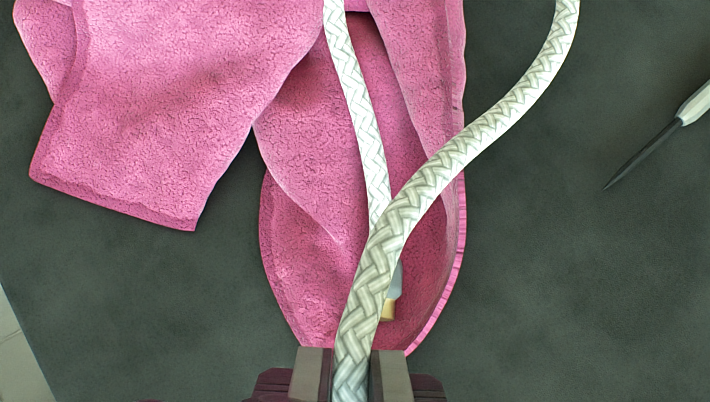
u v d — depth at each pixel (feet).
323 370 0.522
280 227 0.934
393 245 0.591
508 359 0.900
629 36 1.010
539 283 0.923
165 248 0.942
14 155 0.977
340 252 0.922
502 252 0.934
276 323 0.915
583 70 0.997
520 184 0.957
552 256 0.932
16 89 1.002
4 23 1.030
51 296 0.927
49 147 0.961
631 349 0.900
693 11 1.019
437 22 0.903
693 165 0.960
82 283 0.931
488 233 0.941
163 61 0.957
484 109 0.984
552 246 0.935
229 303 0.923
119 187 0.947
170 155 0.933
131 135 0.947
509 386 0.891
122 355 0.907
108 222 0.951
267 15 0.918
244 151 0.974
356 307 0.567
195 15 0.926
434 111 0.886
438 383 0.548
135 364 0.904
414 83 0.909
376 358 0.553
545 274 0.926
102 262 0.938
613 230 0.939
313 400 0.466
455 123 0.867
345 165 0.923
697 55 1.002
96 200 0.950
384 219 0.604
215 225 0.949
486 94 0.990
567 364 0.897
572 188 0.954
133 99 0.962
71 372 0.902
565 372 0.894
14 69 1.011
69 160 0.957
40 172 0.960
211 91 0.928
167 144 0.934
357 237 0.909
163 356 0.906
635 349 0.900
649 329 0.906
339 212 0.909
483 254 0.934
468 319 0.913
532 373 0.895
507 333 0.908
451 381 0.894
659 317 0.909
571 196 0.952
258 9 0.918
